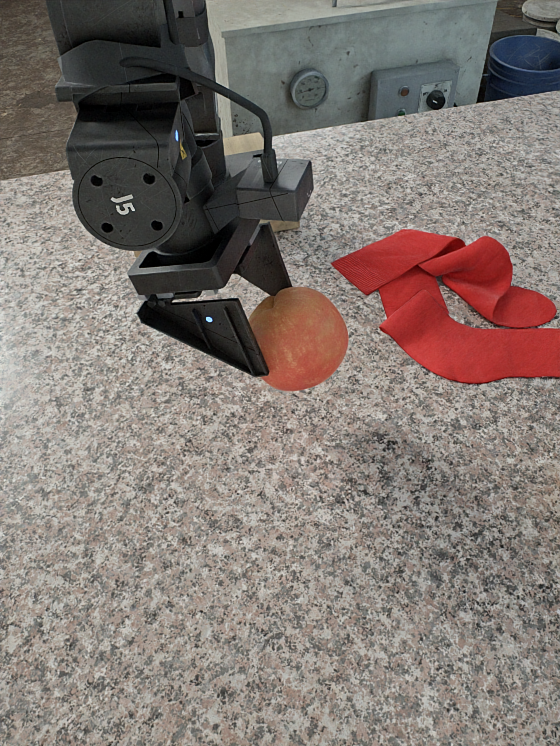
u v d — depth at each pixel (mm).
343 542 524
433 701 448
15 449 587
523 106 955
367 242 763
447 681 456
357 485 557
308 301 514
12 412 613
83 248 765
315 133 918
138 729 440
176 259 475
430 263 713
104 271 739
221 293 712
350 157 877
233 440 589
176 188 366
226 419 604
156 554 520
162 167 358
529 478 558
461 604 490
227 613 489
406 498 548
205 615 489
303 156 881
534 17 2624
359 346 659
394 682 456
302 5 1440
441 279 720
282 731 438
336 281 721
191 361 650
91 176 360
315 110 1563
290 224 774
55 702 452
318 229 780
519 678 457
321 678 459
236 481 562
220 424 600
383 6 1429
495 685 454
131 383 633
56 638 480
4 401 622
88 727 442
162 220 379
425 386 624
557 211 794
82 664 468
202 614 489
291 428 596
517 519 534
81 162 355
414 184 835
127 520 540
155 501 551
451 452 576
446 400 613
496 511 539
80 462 577
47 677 463
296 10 1423
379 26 1456
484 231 772
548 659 464
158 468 571
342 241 765
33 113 2431
